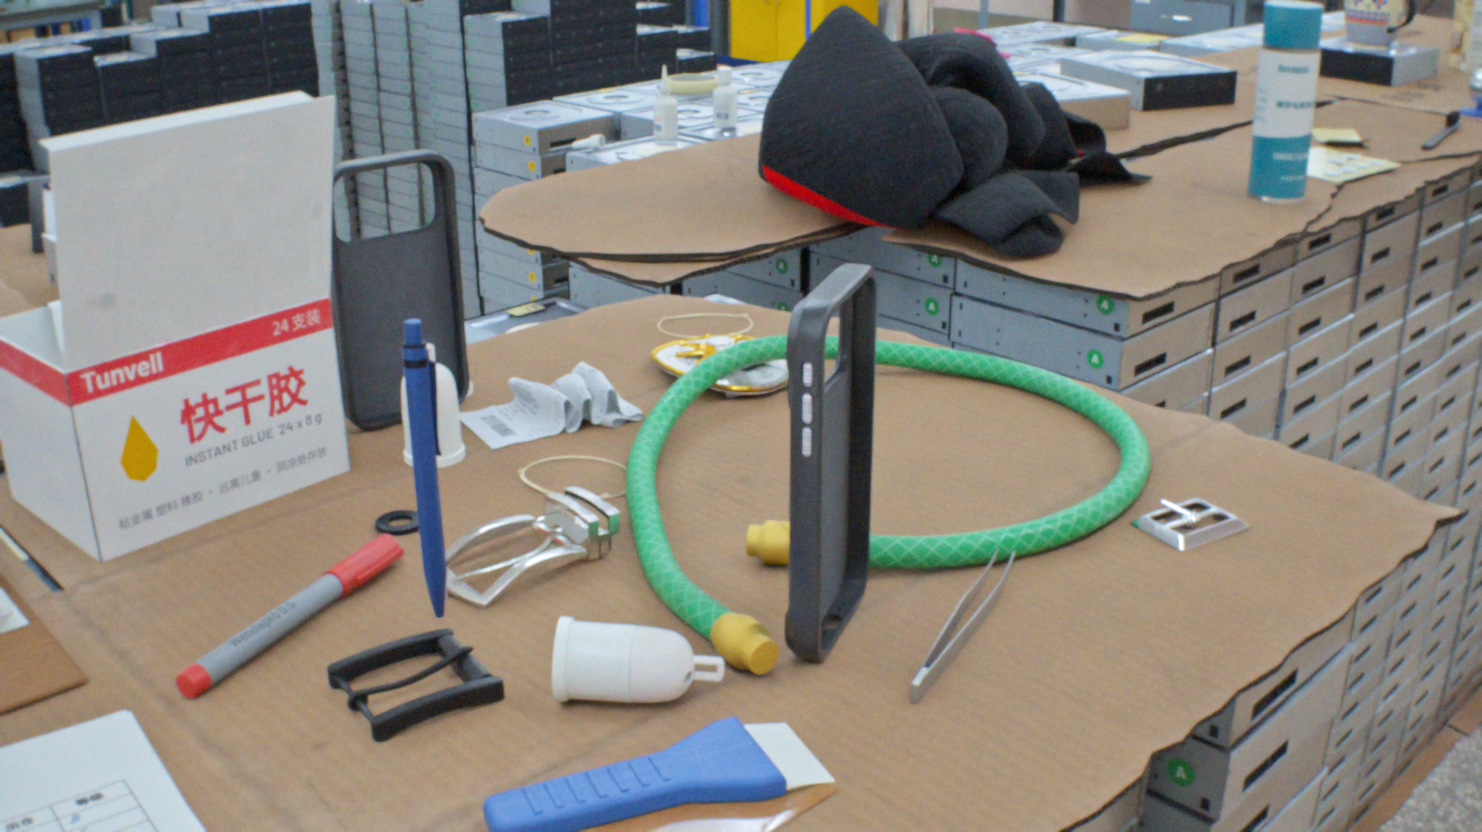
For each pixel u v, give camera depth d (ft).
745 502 2.498
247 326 2.420
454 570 2.297
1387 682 6.182
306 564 2.325
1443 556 6.270
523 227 4.126
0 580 2.242
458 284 2.830
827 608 2.133
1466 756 6.991
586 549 2.298
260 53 12.370
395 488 2.578
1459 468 6.125
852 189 3.900
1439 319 5.418
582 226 4.117
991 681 1.975
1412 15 6.397
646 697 1.904
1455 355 5.660
